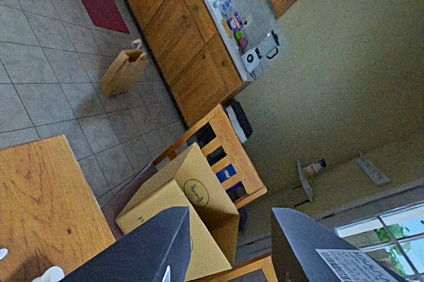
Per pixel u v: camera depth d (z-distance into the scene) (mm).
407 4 1639
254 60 1830
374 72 1815
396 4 1667
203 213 840
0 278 278
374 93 1846
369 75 1834
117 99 1572
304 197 1998
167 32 1998
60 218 358
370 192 1501
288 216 90
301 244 69
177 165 634
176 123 2147
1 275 279
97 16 1765
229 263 628
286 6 1880
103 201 1160
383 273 56
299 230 78
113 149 1358
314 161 2192
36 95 1092
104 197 1174
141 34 2244
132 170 1420
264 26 2126
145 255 67
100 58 1596
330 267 58
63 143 413
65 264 339
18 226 312
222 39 1782
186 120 2115
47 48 1256
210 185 772
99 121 1354
